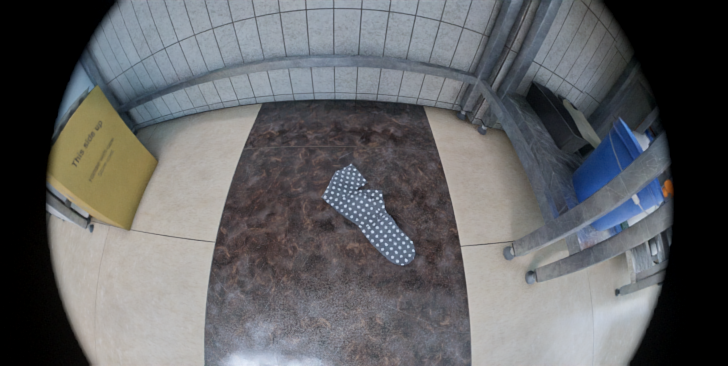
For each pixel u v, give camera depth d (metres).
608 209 0.168
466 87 0.621
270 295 0.389
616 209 0.209
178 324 0.319
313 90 0.655
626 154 0.161
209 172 0.523
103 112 0.237
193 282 0.376
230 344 0.325
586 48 0.271
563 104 0.440
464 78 0.543
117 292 0.301
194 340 0.310
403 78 0.615
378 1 0.385
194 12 0.307
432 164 0.579
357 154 0.577
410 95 0.678
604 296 0.371
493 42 0.410
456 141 0.637
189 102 0.601
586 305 0.368
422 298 0.407
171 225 0.434
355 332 0.368
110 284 0.303
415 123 0.660
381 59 0.515
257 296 0.385
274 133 0.602
